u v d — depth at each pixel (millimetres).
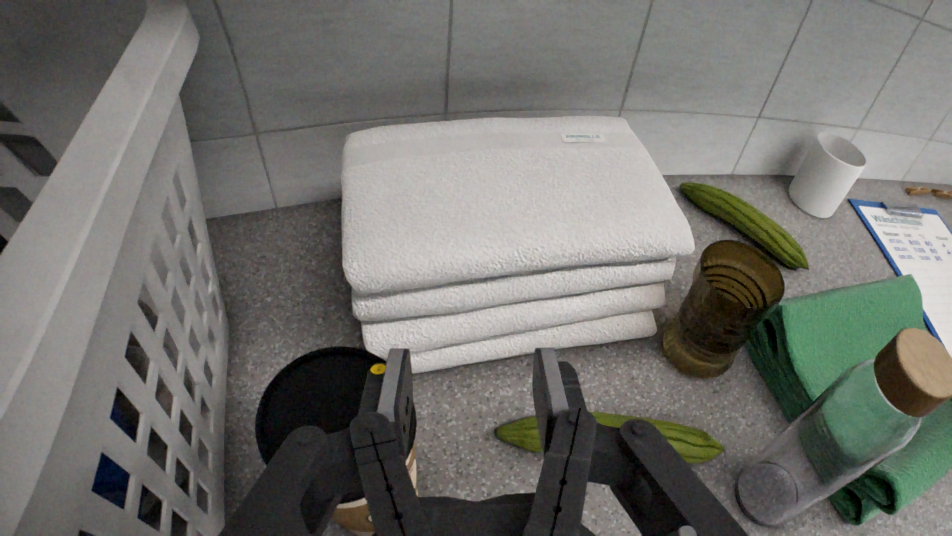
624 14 482
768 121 675
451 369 459
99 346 179
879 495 419
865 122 732
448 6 413
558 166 412
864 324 544
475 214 360
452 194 366
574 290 420
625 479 161
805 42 575
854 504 454
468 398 447
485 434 433
